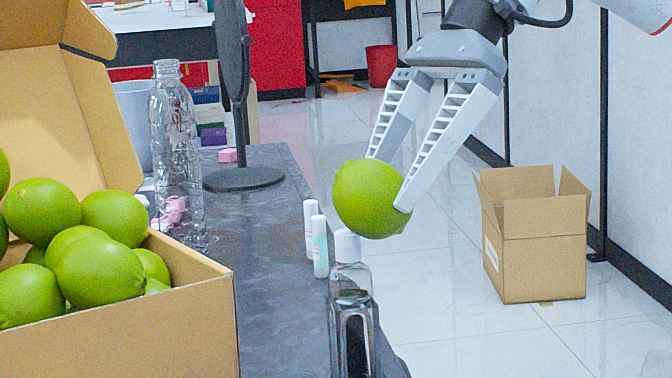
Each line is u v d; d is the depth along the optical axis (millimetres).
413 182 850
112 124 1040
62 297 841
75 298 824
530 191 3629
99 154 1045
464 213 4298
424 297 3443
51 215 910
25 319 809
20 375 787
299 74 6837
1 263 972
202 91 5080
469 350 3030
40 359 793
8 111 1026
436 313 3308
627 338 3043
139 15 4015
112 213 959
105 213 959
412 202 856
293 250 1280
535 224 3265
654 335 3051
